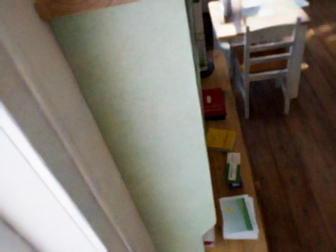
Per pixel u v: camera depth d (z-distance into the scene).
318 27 3.502
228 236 0.971
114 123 0.581
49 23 0.450
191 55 0.470
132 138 0.608
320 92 2.681
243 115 2.667
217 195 1.115
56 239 0.496
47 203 0.419
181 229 0.859
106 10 0.427
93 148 0.560
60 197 0.407
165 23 0.436
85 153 0.522
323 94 2.654
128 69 0.494
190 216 0.807
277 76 2.348
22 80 0.333
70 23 0.443
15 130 0.320
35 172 0.371
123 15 0.431
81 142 0.511
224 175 1.175
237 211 1.030
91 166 0.541
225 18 2.424
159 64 0.484
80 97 0.529
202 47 1.600
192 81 0.504
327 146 2.233
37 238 0.497
